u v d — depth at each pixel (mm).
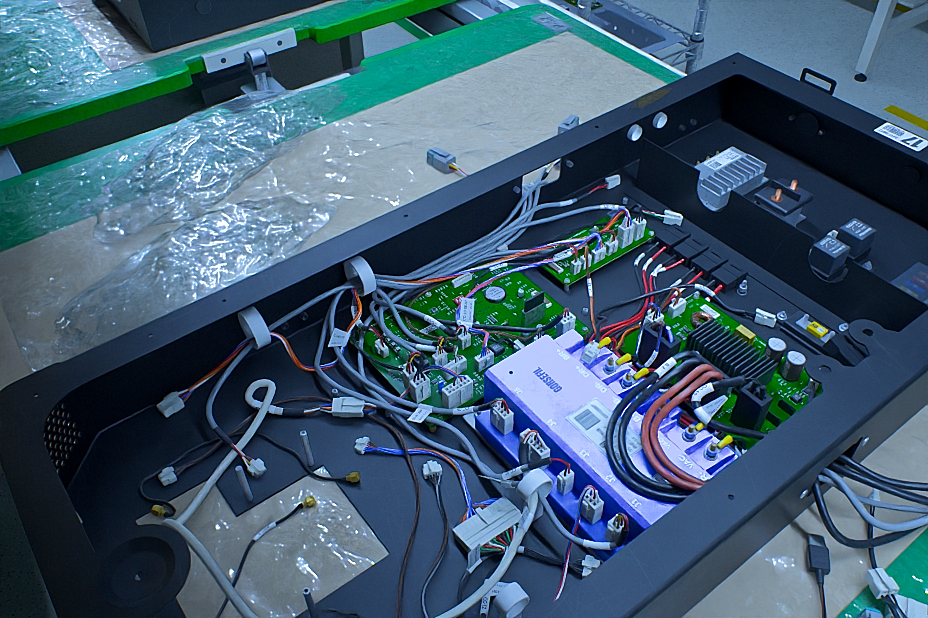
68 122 1199
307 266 766
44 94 1211
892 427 711
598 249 885
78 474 720
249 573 652
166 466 721
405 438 741
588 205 984
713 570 590
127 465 726
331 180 1035
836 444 611
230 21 1332
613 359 764
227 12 1320
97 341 839
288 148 1089
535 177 1031
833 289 829
